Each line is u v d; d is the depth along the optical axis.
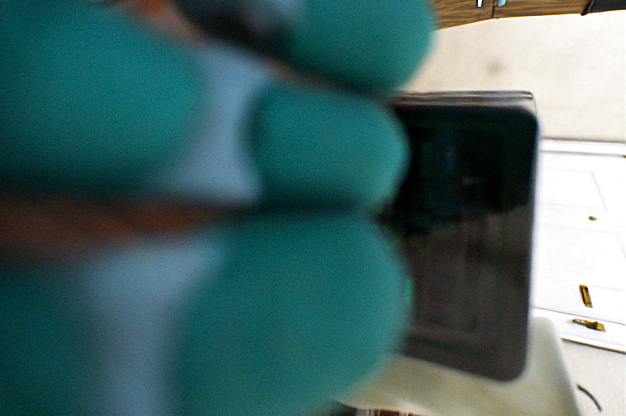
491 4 0.497
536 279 1.112
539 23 1.276
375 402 0.111
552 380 0.093
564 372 0.094
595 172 1.482
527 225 0.059
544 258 1.173
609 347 0.904
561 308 1.025
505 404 0.093
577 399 0.089
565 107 1.536
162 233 0.060
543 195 1.414
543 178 1.496
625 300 1.019
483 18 0.534
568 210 1.329
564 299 1.046
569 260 1.154
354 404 0.113
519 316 0.058
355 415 0.135
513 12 0.511
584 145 1.616
